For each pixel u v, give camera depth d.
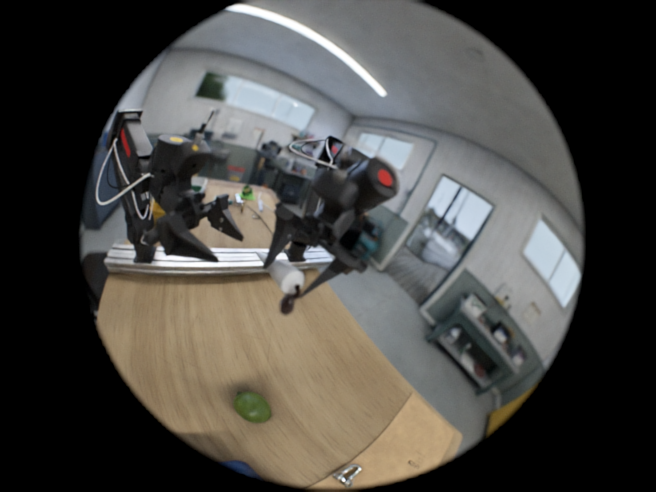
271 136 2.592
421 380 0.938
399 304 2.053
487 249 1.358
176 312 0.196
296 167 3.297
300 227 0.224
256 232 0.630
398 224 2.479
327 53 0.993
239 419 0.094
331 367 0.284
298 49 0.947
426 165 2.051
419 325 1.765
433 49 0.367
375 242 2.582
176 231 0.109
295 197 3.477
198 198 0.164
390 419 0.166
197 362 0.146
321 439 0.107
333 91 2.184
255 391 0.165
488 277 1.306
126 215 0.109
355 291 1.930
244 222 0.647
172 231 0.106
